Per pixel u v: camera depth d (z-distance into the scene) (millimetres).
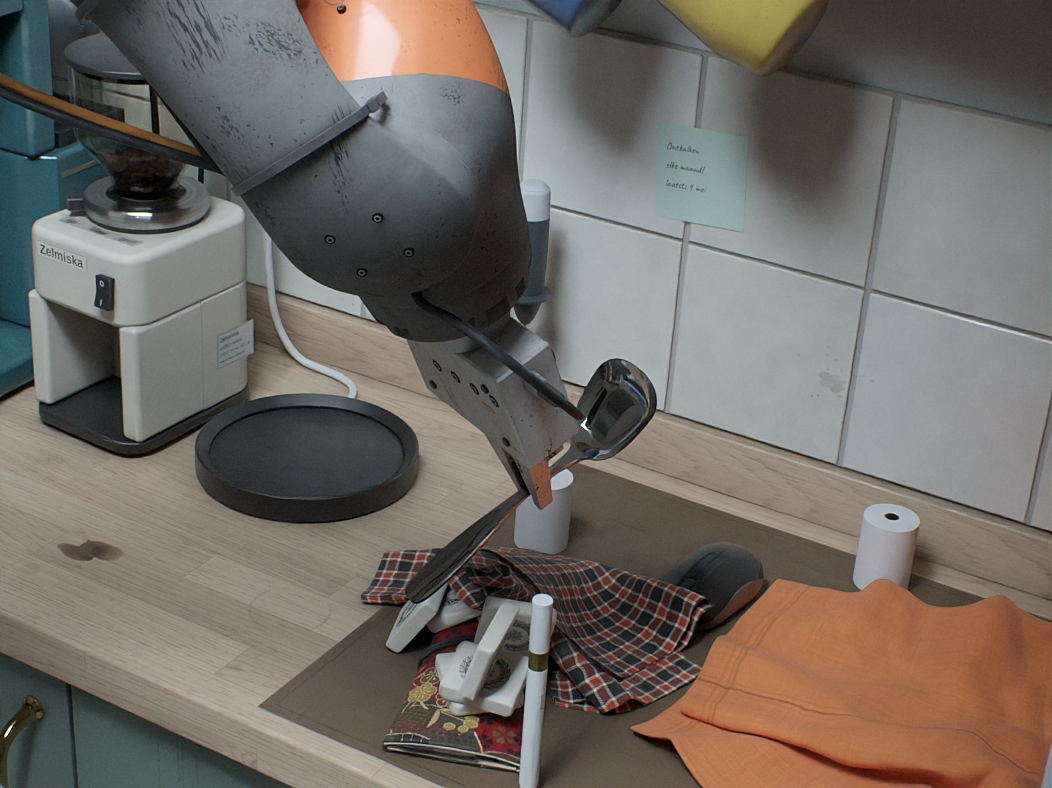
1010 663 1250
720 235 1384
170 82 816
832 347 1369
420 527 1386
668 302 1430
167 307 1421
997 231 1267
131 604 1267
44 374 1479
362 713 1169
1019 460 1323
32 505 1380
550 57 1403
